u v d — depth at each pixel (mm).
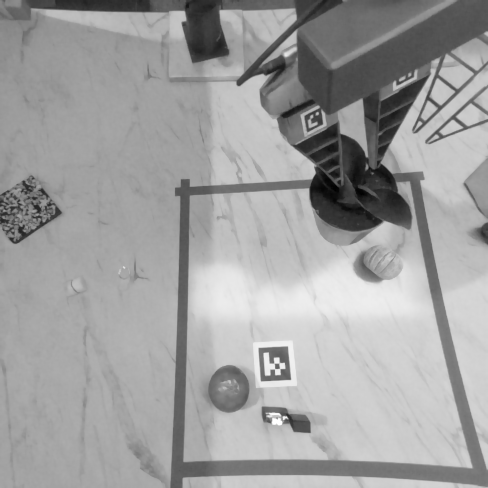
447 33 143
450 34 144
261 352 543
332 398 525
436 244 589
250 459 505
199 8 597
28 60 697
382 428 515
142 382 533
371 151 293
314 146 266
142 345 548
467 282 571
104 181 627
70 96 675
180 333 551
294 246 590
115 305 565
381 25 134
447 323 554
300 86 222
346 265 580
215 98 673
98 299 568
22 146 646
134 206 613
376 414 519
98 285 575
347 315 558
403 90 273
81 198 618
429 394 527
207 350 544
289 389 528
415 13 133
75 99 674
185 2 569
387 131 289
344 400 524
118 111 667
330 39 137
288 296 566
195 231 599
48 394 531
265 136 650
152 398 527
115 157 640
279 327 553
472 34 150
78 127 657
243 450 508
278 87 223
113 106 670
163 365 539
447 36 144
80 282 563
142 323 557
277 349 544
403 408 522
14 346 551
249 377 533
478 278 573
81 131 655
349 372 534
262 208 610
